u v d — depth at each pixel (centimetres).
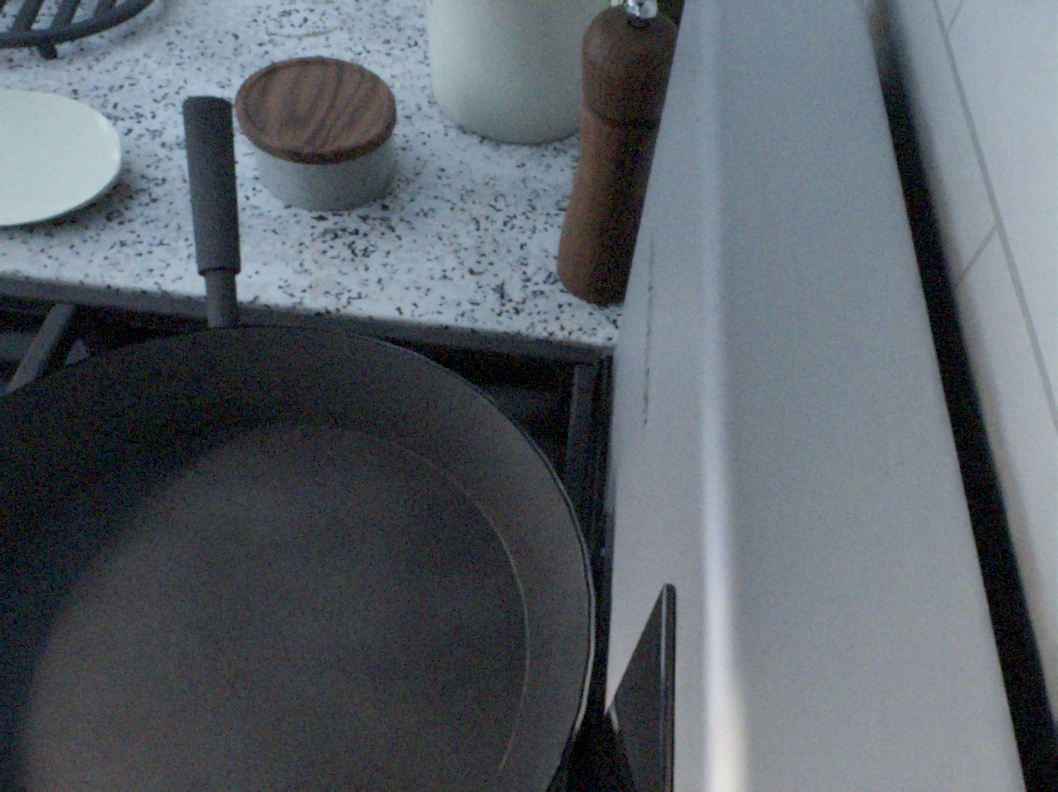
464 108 55.8
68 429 34.2
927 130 24.8
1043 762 16.1
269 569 35.0
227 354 36.3
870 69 25.6
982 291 20.5
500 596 36.2
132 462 36.5
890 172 22.9
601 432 46.0
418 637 34.6
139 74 54.6
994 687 15.1
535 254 52.2
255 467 37.4
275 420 38.6
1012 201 19.5
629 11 37.5
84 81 53.3
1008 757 14.5
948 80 23.8
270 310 42.8
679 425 20.5
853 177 22.4
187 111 39.7
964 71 22.8
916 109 25.9
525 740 32.0
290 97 49.3
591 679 38.5
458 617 35.3
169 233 48.0
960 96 22.9
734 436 17.1
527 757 30.9
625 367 38.8
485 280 50.3
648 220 35.5
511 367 47.4
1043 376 17.5
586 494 45.1
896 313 19.8
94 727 30.7
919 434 17.9
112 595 33.3
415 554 36.5
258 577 34.8
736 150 22.1
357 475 38.1
